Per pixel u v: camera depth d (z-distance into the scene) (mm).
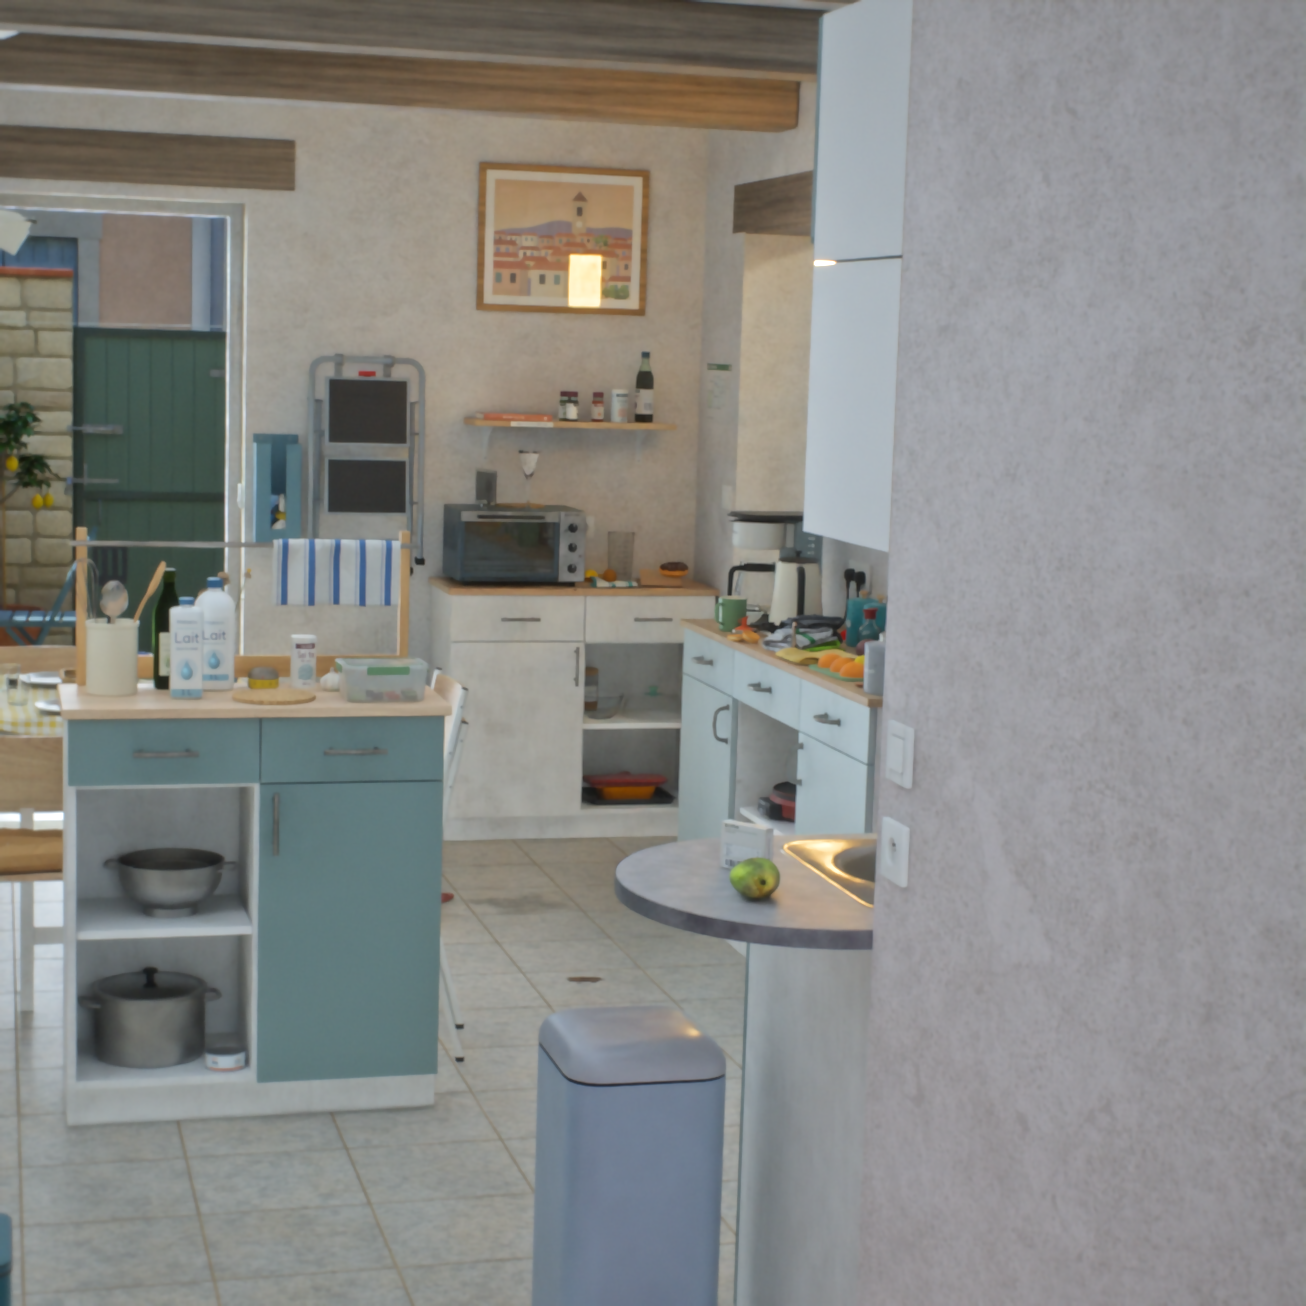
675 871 3693
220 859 5304
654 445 8560
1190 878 2464
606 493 8537
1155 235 2533
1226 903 2392
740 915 3419
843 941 3357
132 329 11379
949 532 3085
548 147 8319
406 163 8198
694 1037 3739
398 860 5199
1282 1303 2290
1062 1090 2763
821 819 5967
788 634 6411
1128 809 2599
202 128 8005
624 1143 3674
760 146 7883
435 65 7187
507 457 8426
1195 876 2454
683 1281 3731
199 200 8054
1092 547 2682
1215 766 2413
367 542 5375
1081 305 2707
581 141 8347
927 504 3158
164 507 11540
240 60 7037
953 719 3074
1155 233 2533
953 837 3076
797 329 8142
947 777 3095
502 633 8092
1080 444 2711
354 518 8312
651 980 6474
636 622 8211
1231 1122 2384
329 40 5654
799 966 3756
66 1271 4348
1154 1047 2542
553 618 8132
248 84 7052
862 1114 3484
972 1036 3018
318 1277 4357
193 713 5030
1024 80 2855
